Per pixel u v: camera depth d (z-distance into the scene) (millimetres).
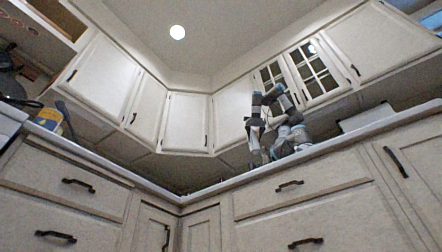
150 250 946
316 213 773
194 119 1953
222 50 2229
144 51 2085
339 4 1800
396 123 774
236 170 1909
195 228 1075
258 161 1823
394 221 644
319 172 846
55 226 693
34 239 640
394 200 679
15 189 659
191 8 1932
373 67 1309
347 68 1415
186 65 2337
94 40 1607
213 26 2052
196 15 1976
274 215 862
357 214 702
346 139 837
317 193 811
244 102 1846
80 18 1615
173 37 2108
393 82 1308
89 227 771
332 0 1884
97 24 1709
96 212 815
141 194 1025
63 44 1451
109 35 1773
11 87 1291
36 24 1357
